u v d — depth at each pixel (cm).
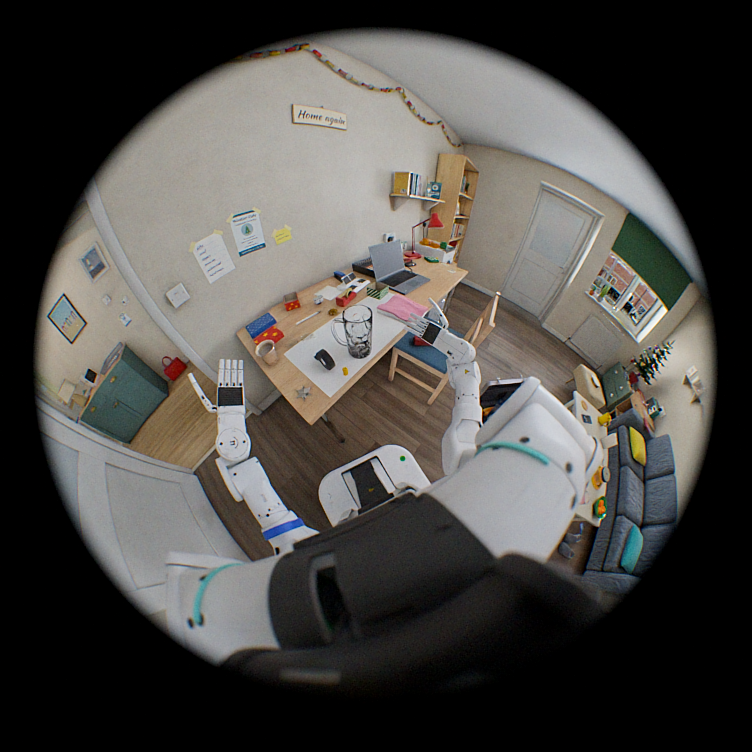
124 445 69.8
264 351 64.9
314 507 88.8
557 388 143.4
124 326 64.9
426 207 141.2
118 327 58.0
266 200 51.2
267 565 5.6
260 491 27.4
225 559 7.3
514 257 193.8
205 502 70.7
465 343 49.7
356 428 123.9
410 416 130.1
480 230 191.0
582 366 121.3
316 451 112.3
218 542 49.8
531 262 183.7
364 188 84.1
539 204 115.1
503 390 116.9
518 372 156.7
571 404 92.7
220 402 34.3
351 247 113.1
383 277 107.7
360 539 7.0
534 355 173.3
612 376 122.5
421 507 8.1
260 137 24.5
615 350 116.6
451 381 54.5
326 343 73.4
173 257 34.0
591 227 76.5
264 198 49.8
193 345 61.0
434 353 107.9
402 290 98.8
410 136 65.3
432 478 102.2
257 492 26.9
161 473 50.9
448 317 205.8
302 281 99.7
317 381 62.1
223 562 6.7
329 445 115.5
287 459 106.9
